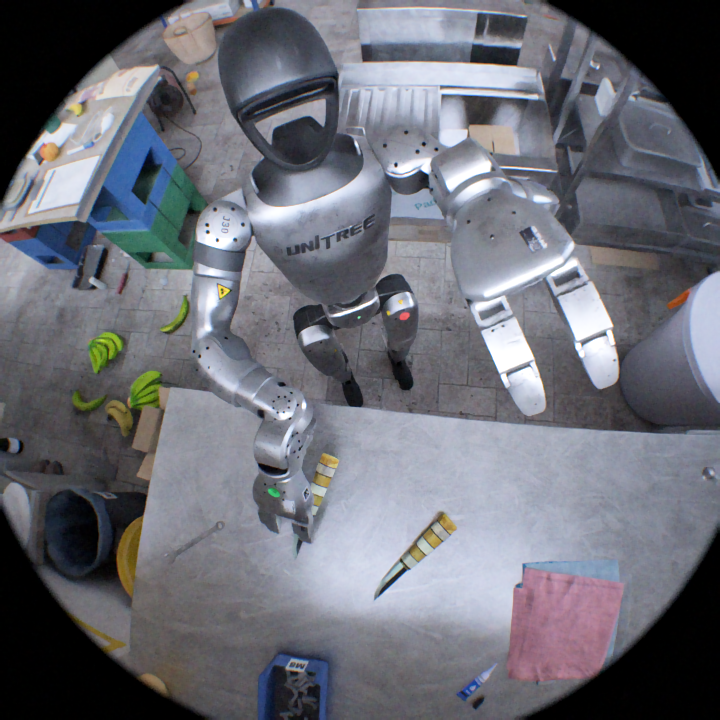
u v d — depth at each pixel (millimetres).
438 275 1621
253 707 497
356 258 549
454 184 276
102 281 1828
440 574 539
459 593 527
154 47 2571
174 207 1574
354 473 599
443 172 275
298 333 851
